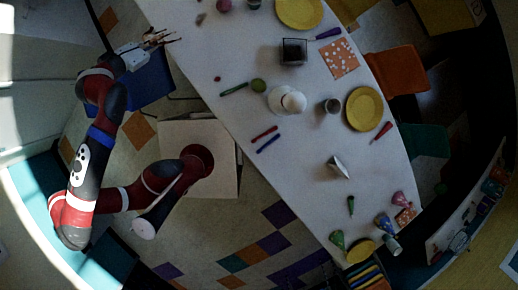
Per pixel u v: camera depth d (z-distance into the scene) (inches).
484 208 43.59
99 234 54.38
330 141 35.41
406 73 36.48
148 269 77.71
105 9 47.98
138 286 82.33
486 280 23.92
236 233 72.88
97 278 44.91
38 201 37.49
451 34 52.93
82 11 39.35
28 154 38.49
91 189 12.57
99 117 13.21
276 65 31.73
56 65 31.42
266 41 30.65
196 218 70.31
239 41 30.38
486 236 37.68
